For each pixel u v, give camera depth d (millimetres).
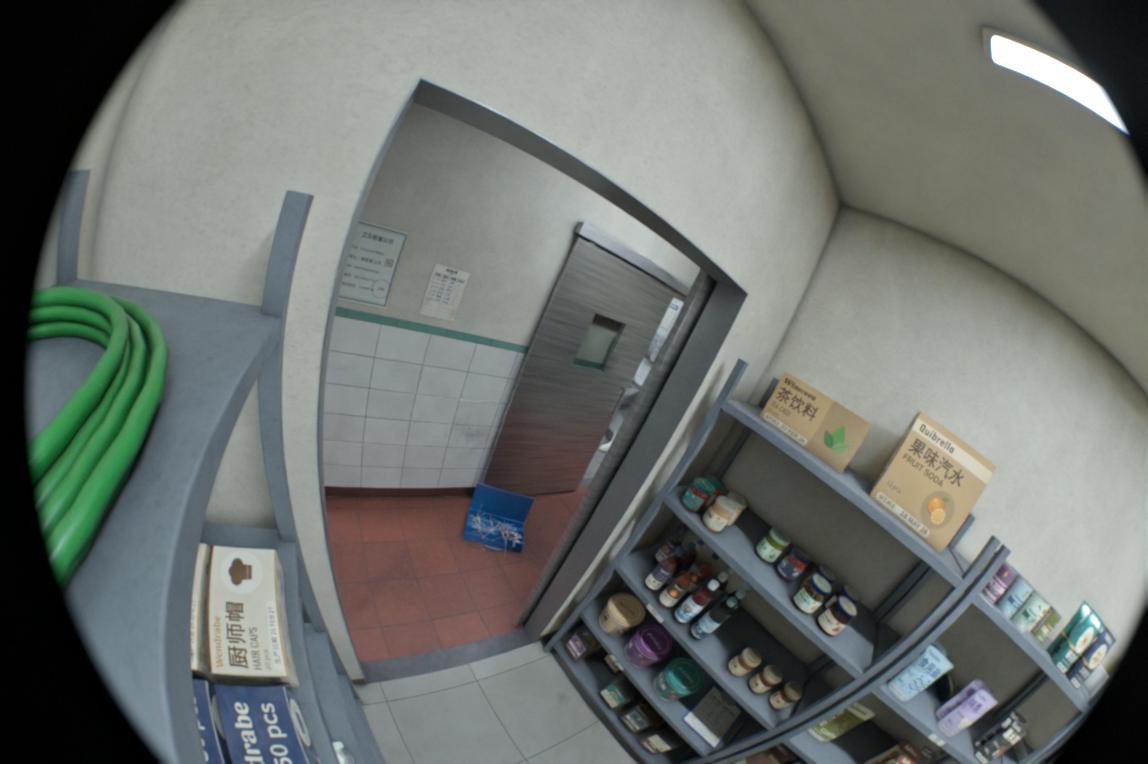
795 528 1157
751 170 695
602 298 2230
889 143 569
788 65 529
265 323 217
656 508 1150
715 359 1033
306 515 453
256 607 193
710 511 1030
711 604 1194
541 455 2668
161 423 68
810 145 778
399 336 1581
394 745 637
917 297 876
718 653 940
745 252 850
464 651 1303
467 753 770
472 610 1574
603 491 1305
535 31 288
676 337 1077
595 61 365
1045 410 433
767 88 563
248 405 314
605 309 2296
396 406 1758
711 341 1039
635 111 458
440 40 234
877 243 992
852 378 1073
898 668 444
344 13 123
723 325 1012
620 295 2309
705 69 461
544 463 2740
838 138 716
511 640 1503
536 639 1528
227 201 177
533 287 1940
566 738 1031
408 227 1326
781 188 802
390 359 1607
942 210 632
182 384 97
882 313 989
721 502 1014
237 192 183
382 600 1313
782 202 838
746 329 1064
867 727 573
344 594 1195
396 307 1495
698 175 616
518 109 363
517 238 1713
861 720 496
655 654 1105
